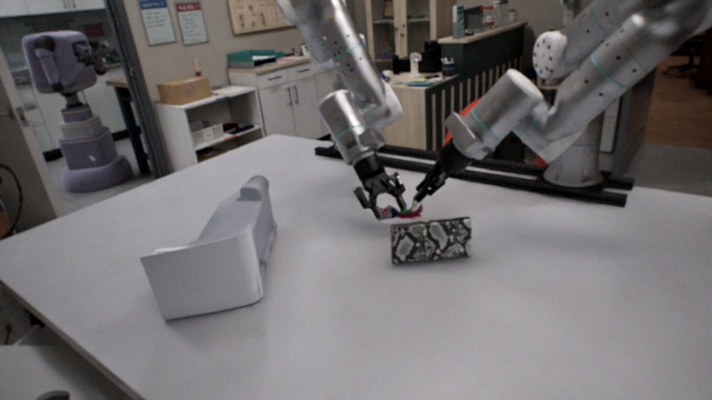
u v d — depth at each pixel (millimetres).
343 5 1270
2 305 1397
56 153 4941
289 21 1288
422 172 1585
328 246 1185
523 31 3993
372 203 1172
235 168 1816
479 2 4200
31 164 2097
